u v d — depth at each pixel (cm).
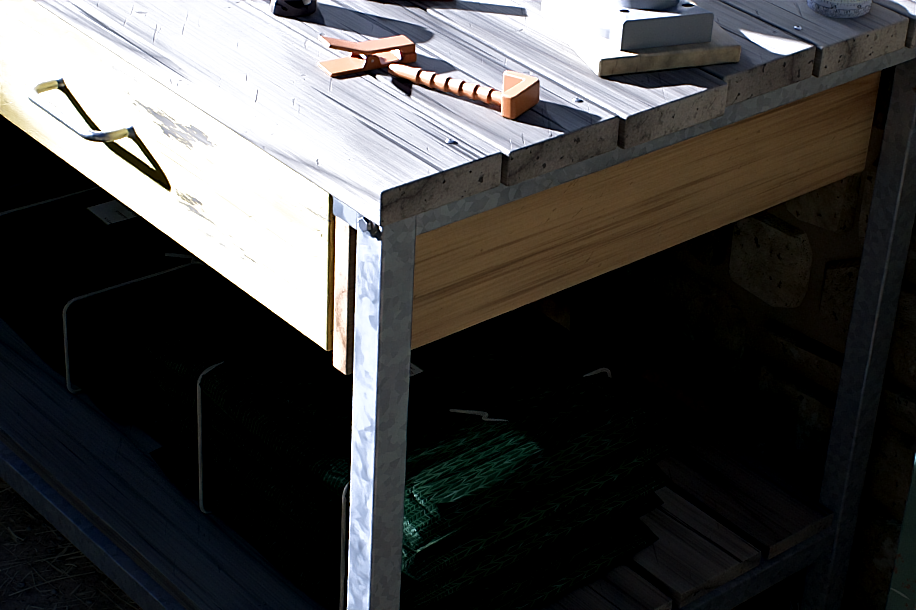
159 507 224.5
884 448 237.0
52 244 244.4
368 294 165.7
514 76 170.9
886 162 210.9
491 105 170.6
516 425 209.0
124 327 231.6
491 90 169.4
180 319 234.8
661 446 217.3
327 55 176.6
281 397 210.6
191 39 177.2
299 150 163.1
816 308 241.4
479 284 179.0
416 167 160.3
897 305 220.5
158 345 219.5
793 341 243.0
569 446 208.1
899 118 207.8
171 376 220.6
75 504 225.9
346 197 160.2
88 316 232.8
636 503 221.1
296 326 175.7
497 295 181.3
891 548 241.4
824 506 234.1
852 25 191.0
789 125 200.2
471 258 176.8
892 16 193.5
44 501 228.4
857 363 223.1
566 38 182.3
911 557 161.8
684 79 178.0
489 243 177.5
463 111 169.3
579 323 275.7
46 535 254.8
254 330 221.6
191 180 181.3
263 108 167.0
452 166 160.9
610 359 257.2
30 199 254.3
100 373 235.7
